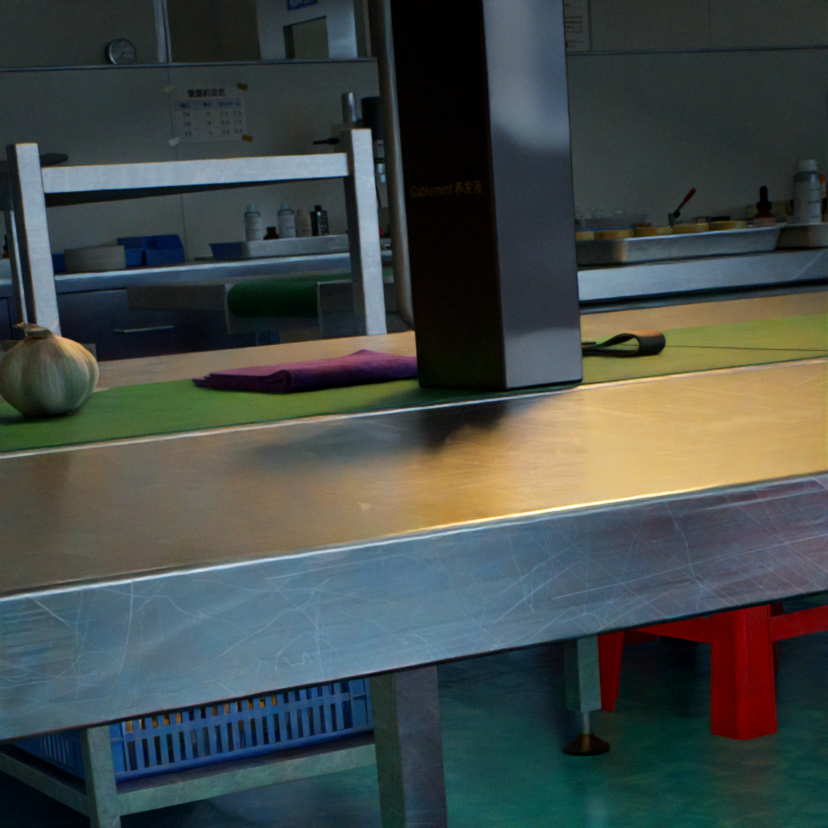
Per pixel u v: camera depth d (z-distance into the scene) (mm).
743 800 2905
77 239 5413
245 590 595
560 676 3744
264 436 921
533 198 1028
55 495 760
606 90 6092
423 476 743
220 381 1187
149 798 2666
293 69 5605
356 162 2609
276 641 603
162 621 584
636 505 655
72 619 571
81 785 2701
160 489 757
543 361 1050
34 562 606
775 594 690
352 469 778
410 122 1055
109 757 2616
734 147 6354
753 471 697
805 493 687
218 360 1467
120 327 4795
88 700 578
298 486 739
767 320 1468
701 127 6281
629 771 3092
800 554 692
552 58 1018
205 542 622
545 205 1032
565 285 1049
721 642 3233
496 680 3747
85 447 924
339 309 3083
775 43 9610
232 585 592
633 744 3243
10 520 701
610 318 1660
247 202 5621
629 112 6146
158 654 586
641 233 3072
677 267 2963
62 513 709
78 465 855
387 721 1574
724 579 678
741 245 3087
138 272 4788
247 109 5565
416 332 1091
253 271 4926
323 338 3627
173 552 607
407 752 1572
